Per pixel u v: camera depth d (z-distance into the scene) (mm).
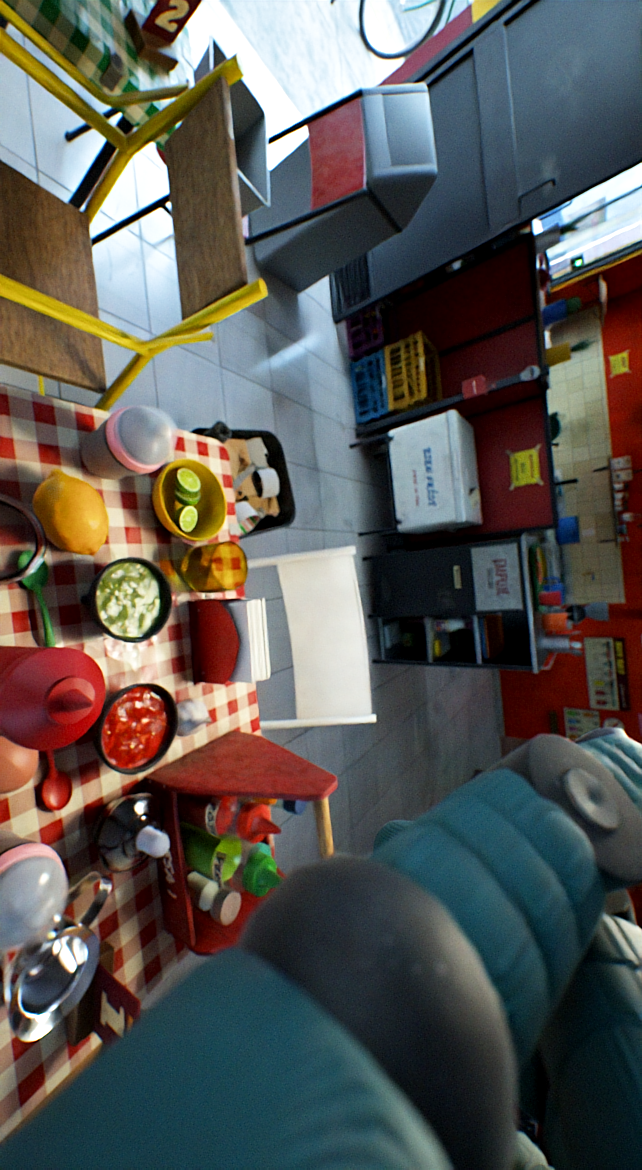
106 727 496
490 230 2050
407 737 3068
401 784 2928
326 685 1003
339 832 2262
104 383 745
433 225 2225
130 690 523
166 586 567
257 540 1898
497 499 2595
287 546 2078
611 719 4593
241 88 1163
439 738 3603
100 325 568
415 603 2490
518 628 2596
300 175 1809
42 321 668
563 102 1860
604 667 4596
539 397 2423
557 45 1859
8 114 1181
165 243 1599
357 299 2699
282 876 662
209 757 616
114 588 516
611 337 4383
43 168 1249
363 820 2474
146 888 573
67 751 504
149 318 1516
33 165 1226
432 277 3637
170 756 618
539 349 2397
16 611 471
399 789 2897
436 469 2338
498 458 2576
